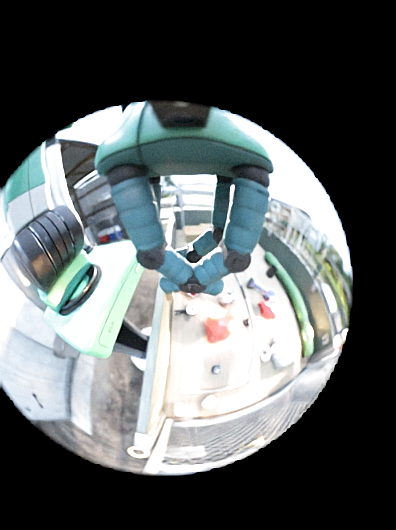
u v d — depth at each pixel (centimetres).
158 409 20.4
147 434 7.2
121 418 42.6
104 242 246.2
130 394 65.6
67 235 9.9
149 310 127.5
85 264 18.7
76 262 16.5
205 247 8.4
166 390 35.0
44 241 6.5
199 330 53.2
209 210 113.7
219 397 27.0
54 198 10.4
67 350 77.0
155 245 5.3
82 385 65.2
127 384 73.2
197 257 9.5
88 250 27.4
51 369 46.6
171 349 49.0
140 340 75.0
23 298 34.2
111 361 90.4
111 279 16.9
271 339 36.9
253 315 50.6
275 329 39.4
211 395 29.1
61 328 11.4
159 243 5.4
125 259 20.4
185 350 47.6
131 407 54.7
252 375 28.7
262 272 70.7
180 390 34.2
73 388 58.4
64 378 58.0
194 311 58.3
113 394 64.1
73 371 76.2
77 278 16.9
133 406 55.7
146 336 91.4
